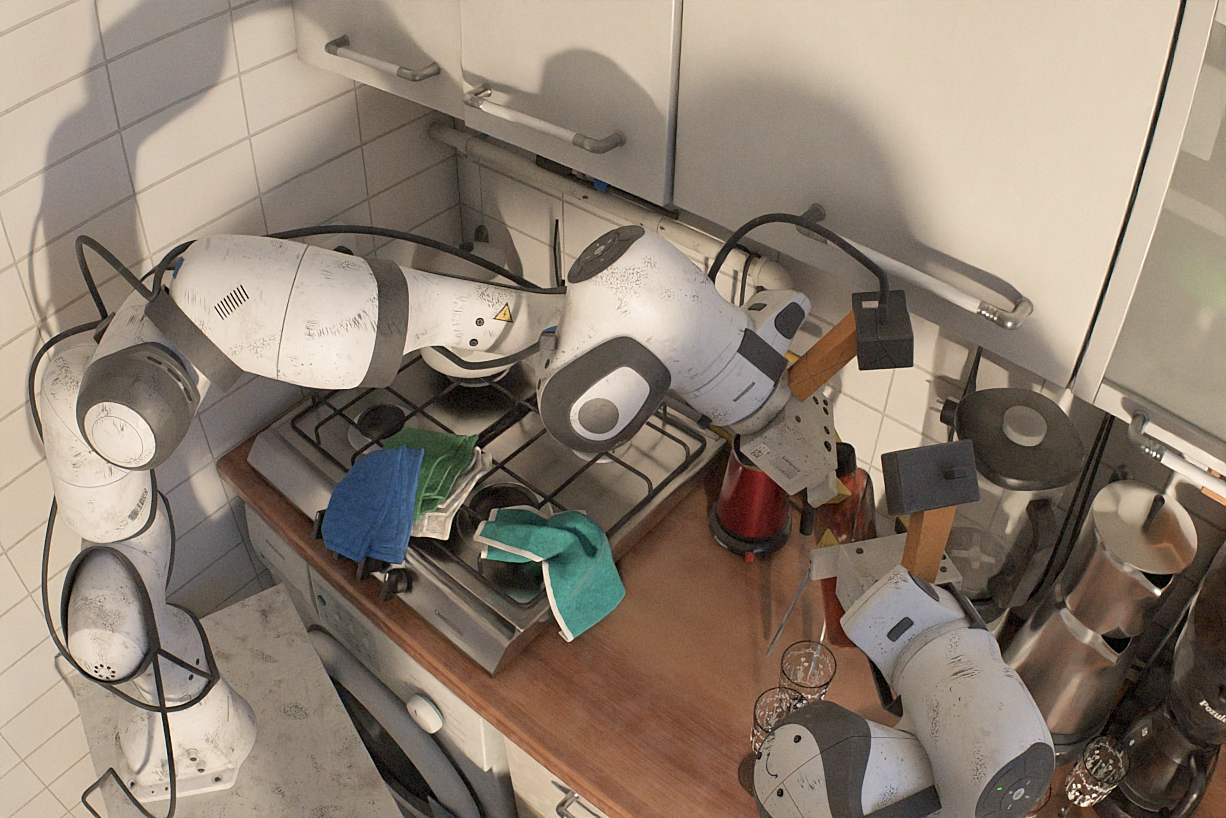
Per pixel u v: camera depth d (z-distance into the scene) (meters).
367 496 1.294
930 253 0.770
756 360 0.771
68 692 1.337
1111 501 0.930
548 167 1.405
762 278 1.232
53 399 0.721
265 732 1.153
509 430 1.468
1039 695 1.033
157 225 1.183
